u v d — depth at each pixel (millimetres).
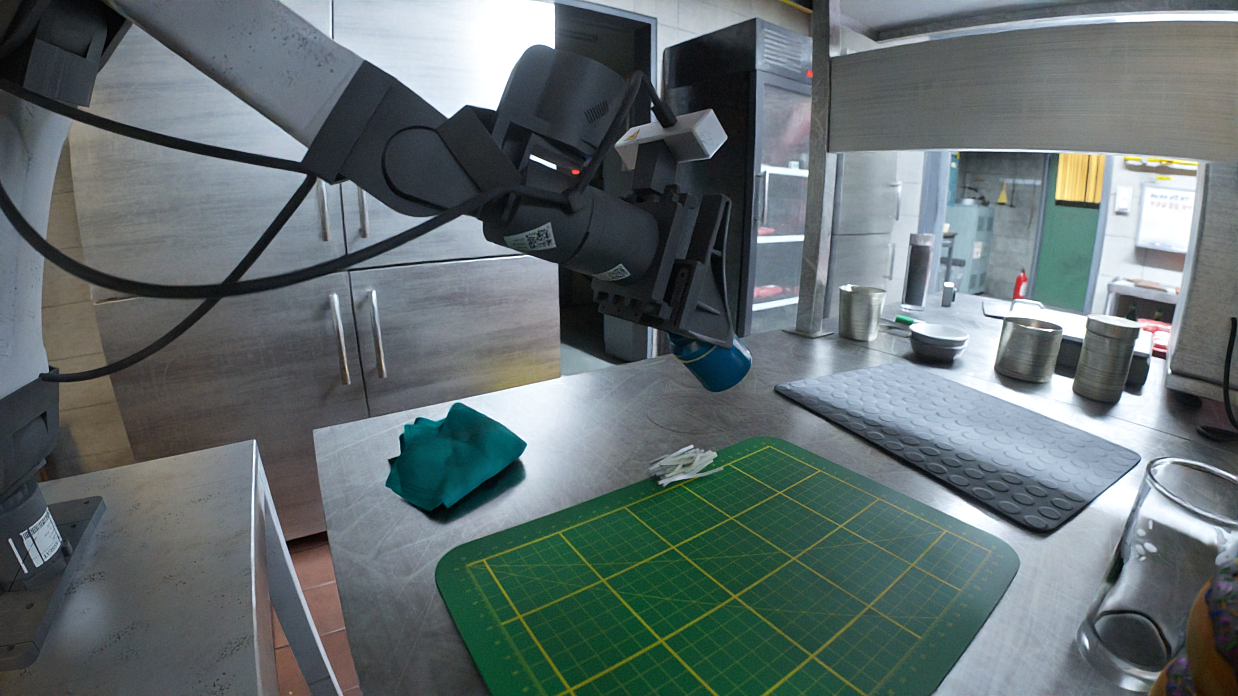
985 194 5500
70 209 1318
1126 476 308
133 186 903
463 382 1472
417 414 473
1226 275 355
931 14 623
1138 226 1723
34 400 227
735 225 2288
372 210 1219
